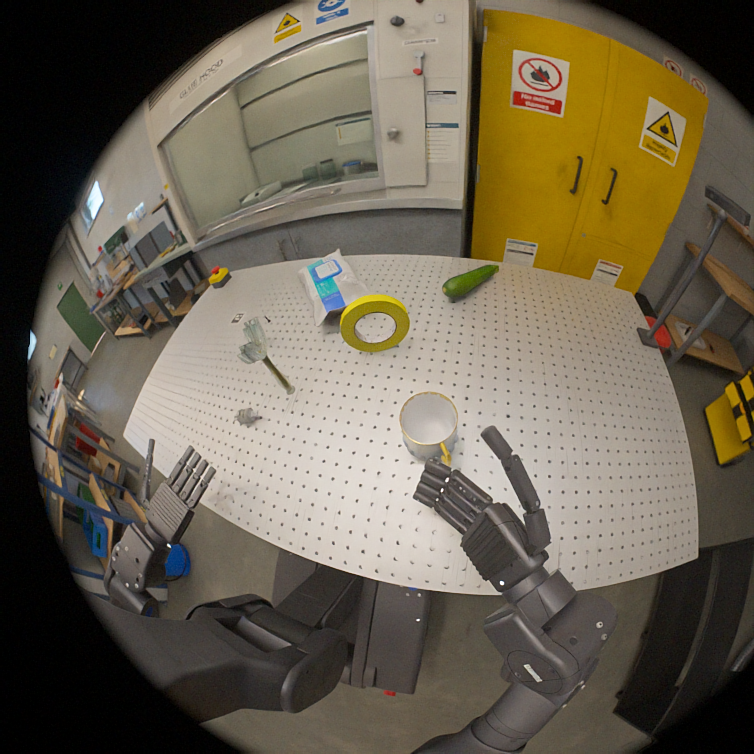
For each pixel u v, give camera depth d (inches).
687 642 14.98
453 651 27.18
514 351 20.23
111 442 39.88
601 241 35.55
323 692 6.78
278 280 26.93
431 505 11.78
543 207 33.38
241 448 15.59
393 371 19.19
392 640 19.05
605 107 14.77
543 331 21.50
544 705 3.86
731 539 28.14
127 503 26.59
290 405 17.63
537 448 16.00
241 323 22.99
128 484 34.20
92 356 73.76
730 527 30.14
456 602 32.43
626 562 11.34
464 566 12.28
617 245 35.05
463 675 24.16
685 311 58.74
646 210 27.01
